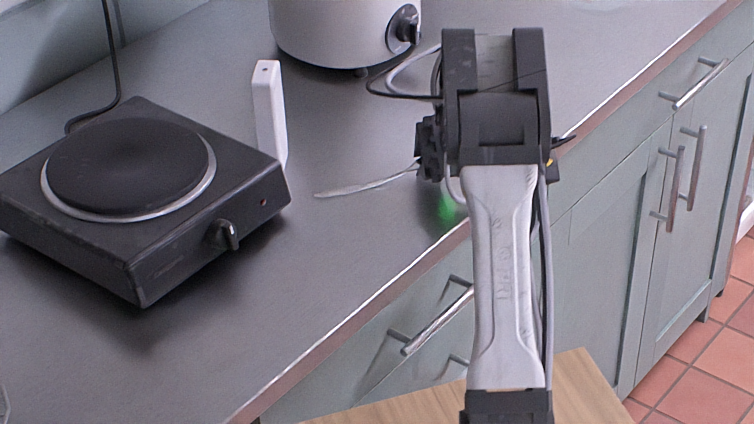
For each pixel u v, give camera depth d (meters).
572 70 1.785
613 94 1.743
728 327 2.746
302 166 1.604
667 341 2.512
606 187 1.916
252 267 1.458
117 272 1.362
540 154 1.076
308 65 1.780
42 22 1.690
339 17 1.692
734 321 2.758
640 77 1.792
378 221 1.525
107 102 1.701
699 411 2.558
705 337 2.719
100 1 1.758
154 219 1.402
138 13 1.826
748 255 2.925
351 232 1.509
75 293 1.419
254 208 1.474
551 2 1.927
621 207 2.023
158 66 1.770
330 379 1.466
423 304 1.580
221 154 1.495
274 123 1.526
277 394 1.342
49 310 1.397
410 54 1.808
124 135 1.495
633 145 1.935
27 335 1.367
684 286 2.479
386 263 1.468
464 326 1.706
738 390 2.604
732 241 2.703
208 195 1.436
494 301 1.075
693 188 2.126
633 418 2.540
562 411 1.277
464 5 1.914
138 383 1.318
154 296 1.384
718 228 2.505
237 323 1.388
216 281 1.439
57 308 1.400
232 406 1.297
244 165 1.480
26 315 1.390
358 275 1.451
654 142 2.002
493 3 1.921
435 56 1.805
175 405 1.296
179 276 1.406
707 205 2.386
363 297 1.424
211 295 1.421
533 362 1.077
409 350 1.506
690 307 2.545
